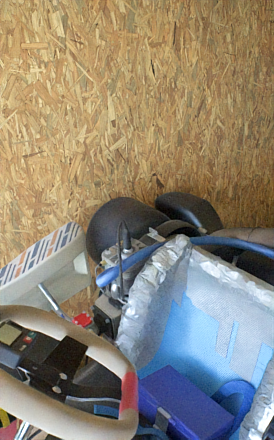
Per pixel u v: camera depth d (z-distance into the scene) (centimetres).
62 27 127.1
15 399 47.5
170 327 106.4
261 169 208.1
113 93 145.8
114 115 149.5
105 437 49.3
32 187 142.7
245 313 92.0
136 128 156.9
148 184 170.9
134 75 147.6
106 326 107.3
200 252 98.2
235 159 194.4
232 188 201.3
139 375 105.9
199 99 168.3
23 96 129.0
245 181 204.7
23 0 117.4
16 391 47.9
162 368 101.9
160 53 150.0
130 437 52.8
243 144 193.9
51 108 135.5
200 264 96.8
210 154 184.0
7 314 70.8
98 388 65.1
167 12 144.9
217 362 101.5
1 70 122.3
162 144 166.8
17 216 143.9
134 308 99.1
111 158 155.9
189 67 159.4
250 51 173.4
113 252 106.8
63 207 152.7
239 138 190.3
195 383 106.9
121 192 164.8
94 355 76.5
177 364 109.8
